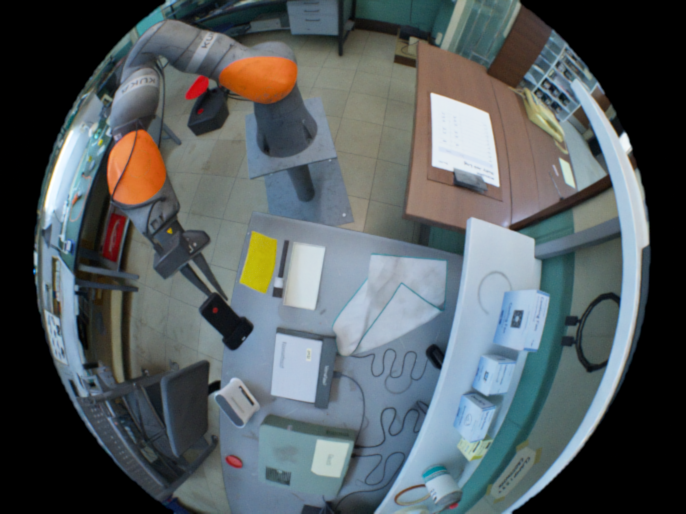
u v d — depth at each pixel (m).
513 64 0.510
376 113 1.663
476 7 0.732
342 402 0.637
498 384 0.307
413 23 1.592
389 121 1.653
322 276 0.690
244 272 0.686
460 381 0.366
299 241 0.703
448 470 0.330
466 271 0.394
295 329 0.668
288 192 1.547
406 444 0.612
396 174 1.588
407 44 1.666
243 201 1.550
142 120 0.310
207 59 0.376
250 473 0.577
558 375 0.256
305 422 0.621
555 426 0.185
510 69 0.547
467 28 1.018
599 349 0.166
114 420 0.436
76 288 1.410
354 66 1.749
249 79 0.462
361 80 1.719
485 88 0.628
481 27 0.966
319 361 0.620
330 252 0.699
